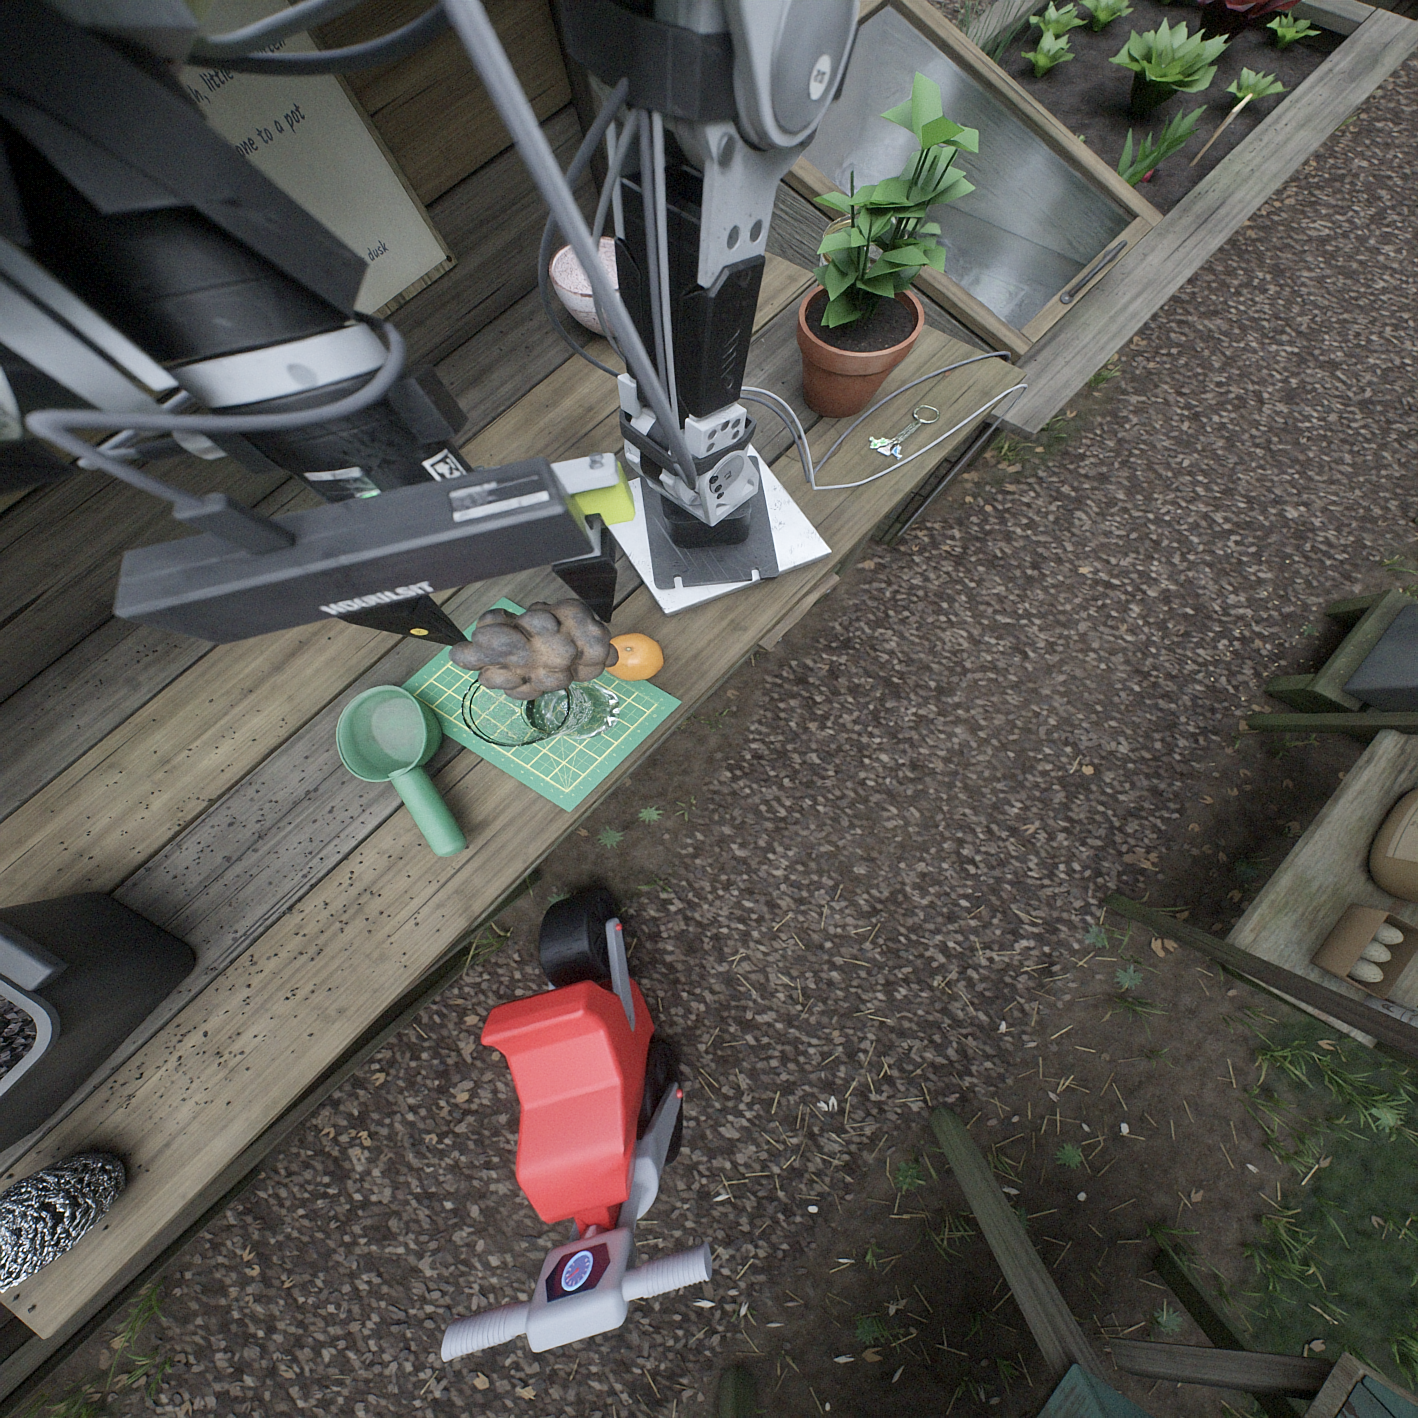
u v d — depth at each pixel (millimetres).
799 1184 1084
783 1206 1076
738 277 193
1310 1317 1033
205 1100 379
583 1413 1009
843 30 134
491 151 406
